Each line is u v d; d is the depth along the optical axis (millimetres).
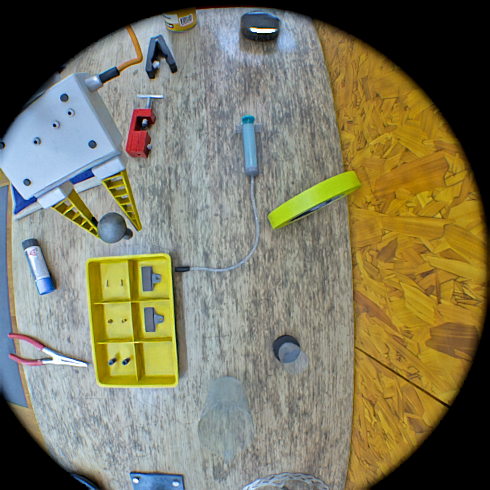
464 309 166
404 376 245
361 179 319
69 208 201
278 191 363
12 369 1258
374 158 282
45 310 363
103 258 338
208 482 363
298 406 363
